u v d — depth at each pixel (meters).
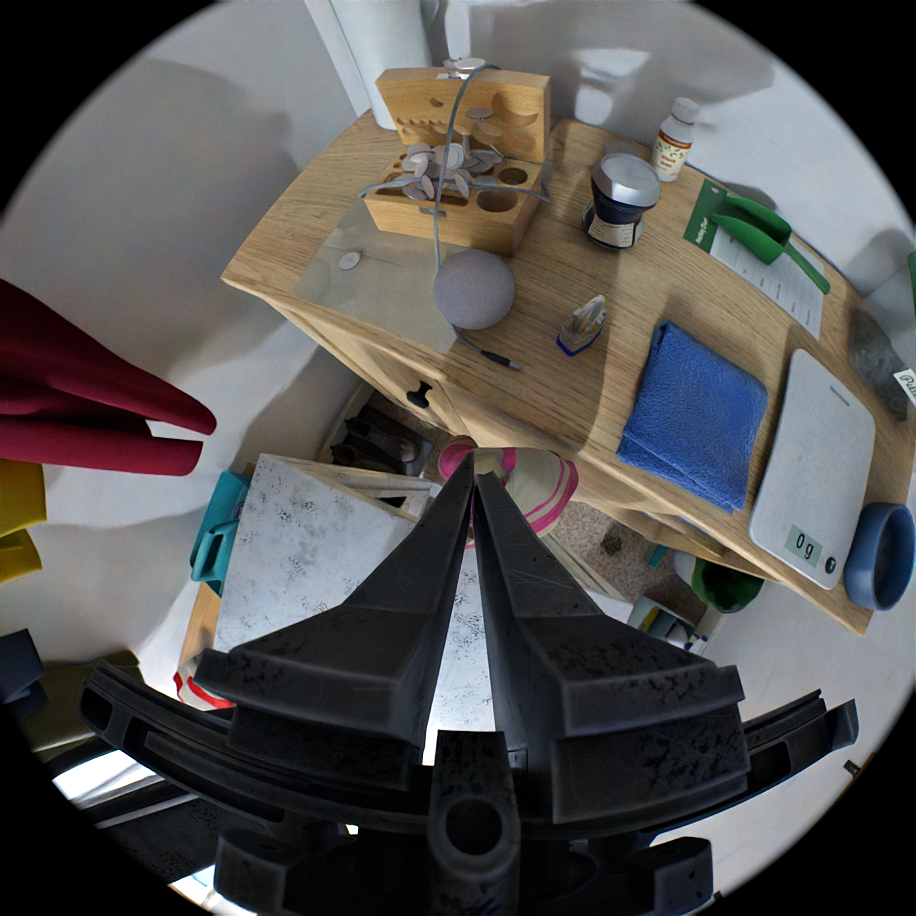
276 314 0.651
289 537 0.312
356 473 0.496
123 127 0.171
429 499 1.160
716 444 0.253
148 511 0.547
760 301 0.266
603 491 0.491
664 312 0.283
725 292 0.274
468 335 0.308
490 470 0.093
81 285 0.255
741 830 0.298
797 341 0.256
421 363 0.311
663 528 0.937
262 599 0.310
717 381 0.255
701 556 0.671
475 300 0.249
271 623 0.307
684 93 0.204
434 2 0.189
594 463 0.293
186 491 0.637
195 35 0.140
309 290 0.340
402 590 0.058
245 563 0.317
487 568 0.078
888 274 0.182
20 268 0.157
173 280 0.395
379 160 0.351
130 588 0.546
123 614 0.537
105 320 0.318
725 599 0.794
